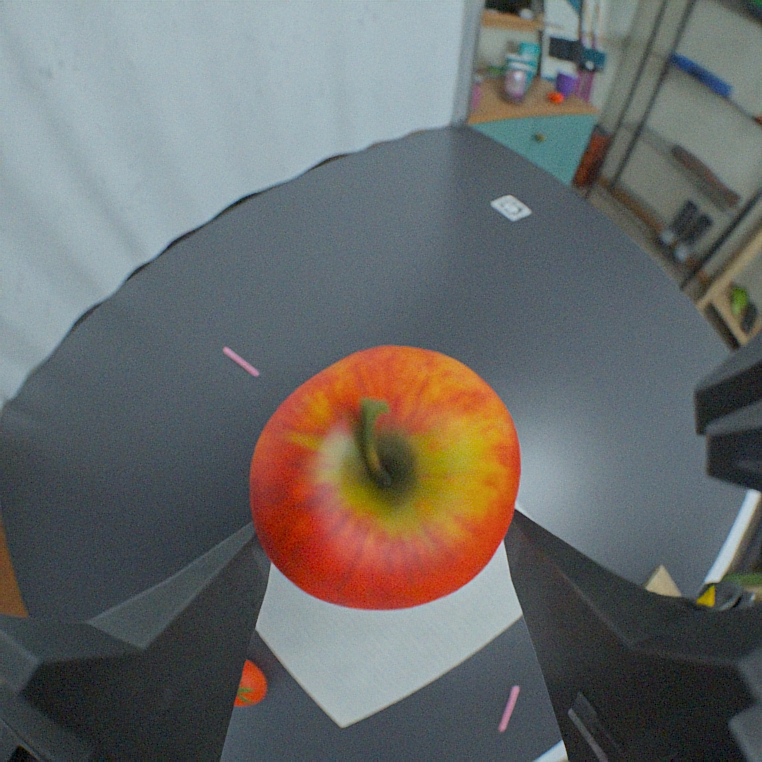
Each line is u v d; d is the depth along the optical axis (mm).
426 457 62
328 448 63
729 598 144
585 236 465
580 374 372
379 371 67
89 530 297
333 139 520
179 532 307
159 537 303
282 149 460
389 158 540
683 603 194
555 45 848
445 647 265
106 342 403
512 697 231
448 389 65
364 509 61
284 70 335
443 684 248
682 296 427
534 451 340
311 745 212
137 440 346
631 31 833
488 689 242
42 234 271
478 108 751
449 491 60
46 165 210
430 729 224
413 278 424
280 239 459
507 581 290
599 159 1662
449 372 69
